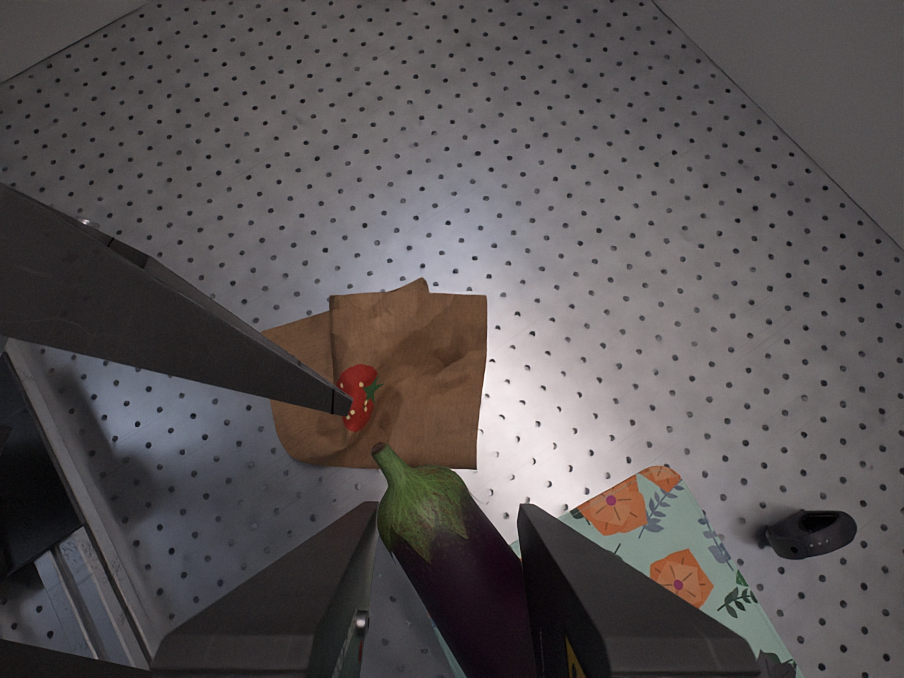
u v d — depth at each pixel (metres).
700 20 0.557
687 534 0.451
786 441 0.472
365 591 0.144
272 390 0.128
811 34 0.468
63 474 0.445
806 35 0.472
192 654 0.080
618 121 0.560
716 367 0.491
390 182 0.553
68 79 0.599
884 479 0.461
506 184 0.546
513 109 0.568
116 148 0.574
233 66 0.596
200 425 0.494
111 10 0.606
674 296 0.509
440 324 0.466
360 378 0.432
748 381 0.486
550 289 0.516
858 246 0.515
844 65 0.459
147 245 0.543
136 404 0.501
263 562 0.462
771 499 0.460
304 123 0.573
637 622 0.090
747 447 0.472
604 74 0.576
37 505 0.436
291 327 0.508
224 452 0.487
